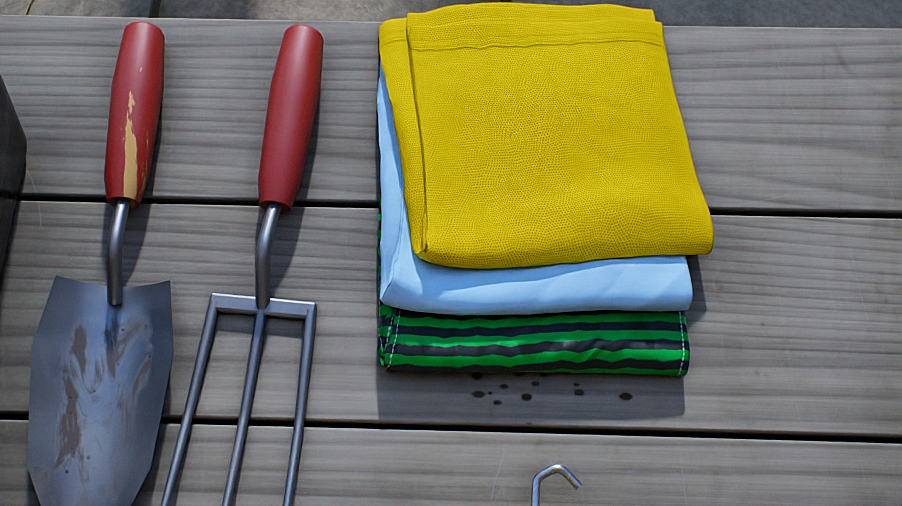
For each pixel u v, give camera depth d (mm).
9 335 530
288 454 504
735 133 570
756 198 554
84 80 590
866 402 509
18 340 529
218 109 581
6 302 537
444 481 497
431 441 505
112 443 505
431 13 593
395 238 526
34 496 498
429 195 523
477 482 497
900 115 572
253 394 516
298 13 1635
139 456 498
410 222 524
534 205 523
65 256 547
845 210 551
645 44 580
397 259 515
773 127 571
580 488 495
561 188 529
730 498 492
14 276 543
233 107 581
